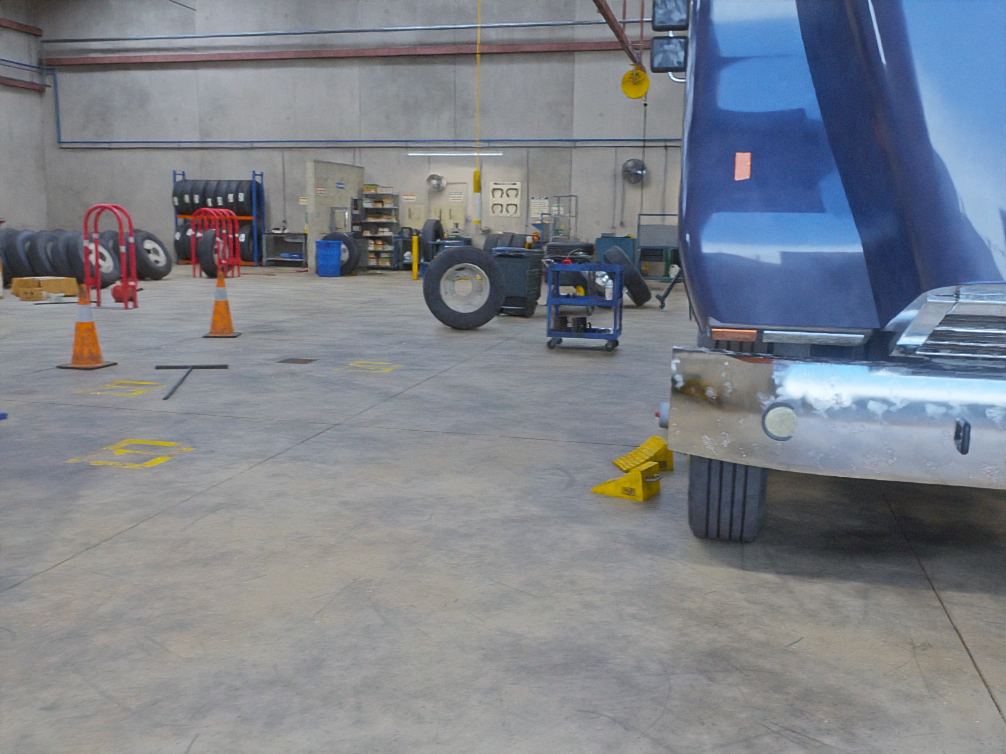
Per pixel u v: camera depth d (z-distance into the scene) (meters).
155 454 5.155
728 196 2.851
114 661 2.760
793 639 2.981
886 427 2.870
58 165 26.580
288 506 4.267
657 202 22.685
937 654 2.893
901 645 2.951
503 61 23.068
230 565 3.534
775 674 2.747
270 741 2.352
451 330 11.174
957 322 2.513
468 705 2.543
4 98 25.101
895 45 2.285
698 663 2.808
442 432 5.813
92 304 13.657
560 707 2.540
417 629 3.009
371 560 3.610
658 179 22.596
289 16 24.232
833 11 2.527
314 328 11.148
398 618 3.089
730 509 3.536
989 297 2.308
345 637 2.943
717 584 3.426
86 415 6.124
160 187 25.899
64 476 4.694
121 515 4.100
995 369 2.826
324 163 22.044
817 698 2.611
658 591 3.352
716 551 3.772
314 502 4.333
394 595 3.278
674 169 22.469
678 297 16.752
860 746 2.374
